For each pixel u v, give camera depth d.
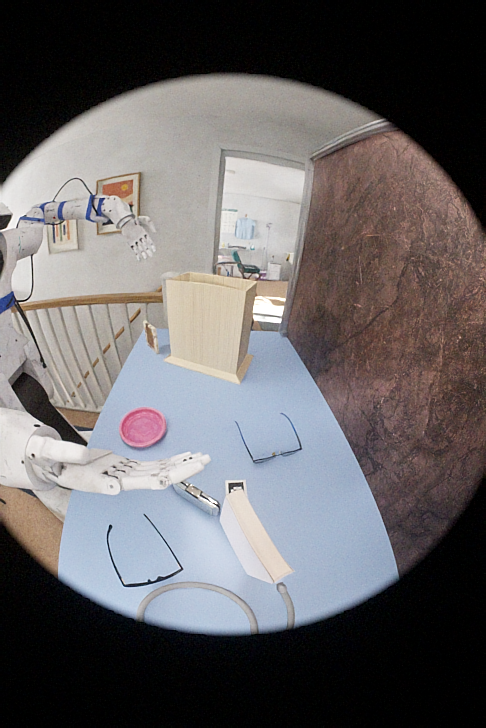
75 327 0.996
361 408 0.449
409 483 0.249
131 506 0.314
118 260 1.633
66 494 0.562
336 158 0.410
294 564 0.233
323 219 0.583
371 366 0.424
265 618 0.130
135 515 0.299
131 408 0.538
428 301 0.253
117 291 1.804
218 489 0.375
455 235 0.154
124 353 2.221
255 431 0.515
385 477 0.321
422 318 0.272
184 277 0.661
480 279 0.128
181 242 1.622
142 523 0.288
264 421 0.545
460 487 0.126
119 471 0.153
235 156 1.200
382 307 0.382
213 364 0.691
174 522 0.303
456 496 0.126
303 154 1.175
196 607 0.152
